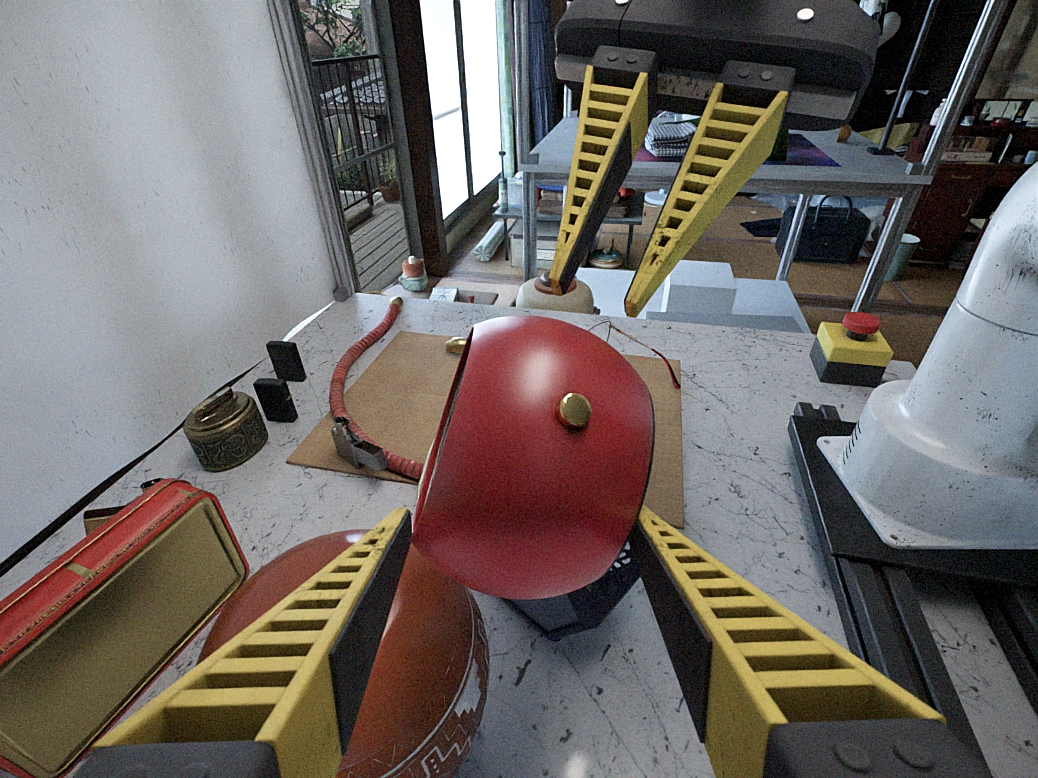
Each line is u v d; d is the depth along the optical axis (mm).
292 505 509
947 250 3057
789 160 1508
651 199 4324
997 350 339
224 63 623
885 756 72
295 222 775
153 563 349
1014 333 329
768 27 198
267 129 698
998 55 2770
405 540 164
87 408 514
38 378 470
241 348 697
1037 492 366
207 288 634
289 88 718
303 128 747
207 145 606
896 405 422
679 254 202
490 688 365
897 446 394
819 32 193
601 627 401
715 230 3772
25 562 460
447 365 707
